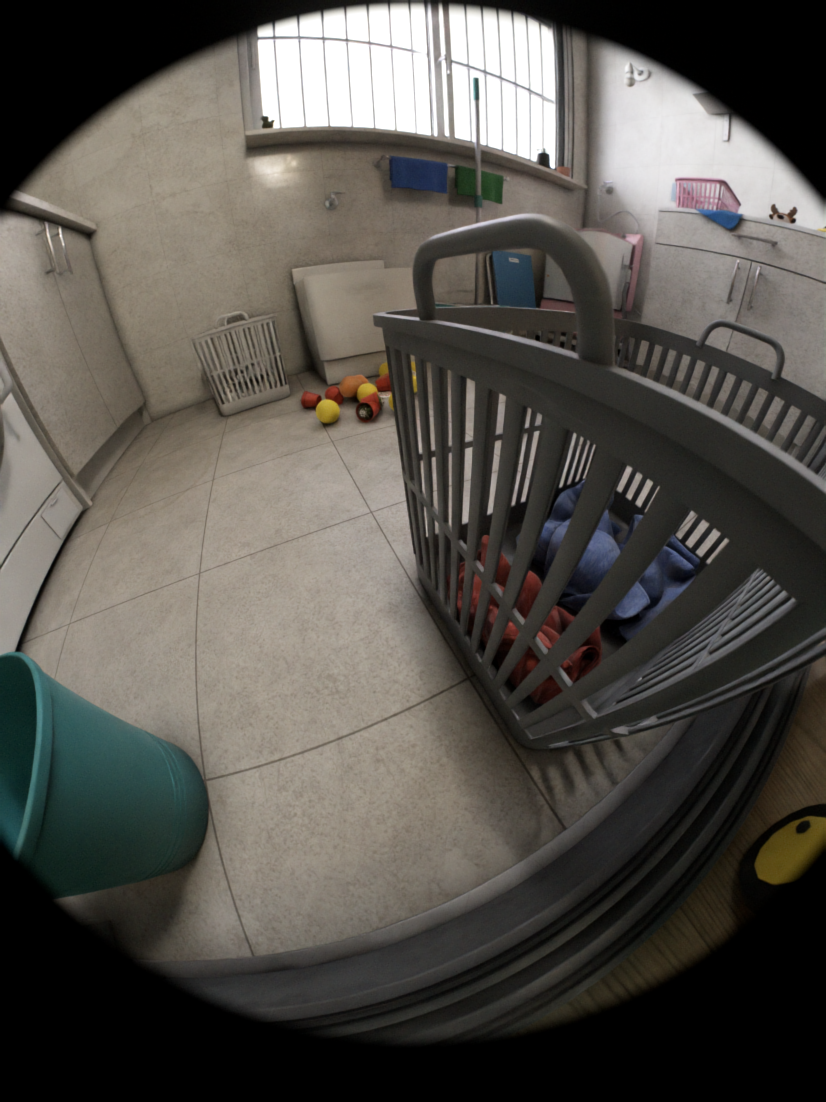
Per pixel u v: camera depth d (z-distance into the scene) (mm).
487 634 293
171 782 154
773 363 549
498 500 134
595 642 231
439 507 210
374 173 784
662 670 176
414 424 199
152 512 525
